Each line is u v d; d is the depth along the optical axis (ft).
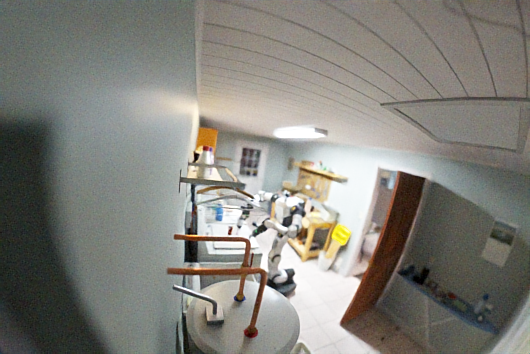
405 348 3.999
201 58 2.144
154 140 0.898
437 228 4.911
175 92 1.256
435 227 5.000
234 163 17.000
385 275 6.032
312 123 5.984
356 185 9.455
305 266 10.123
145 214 0.839
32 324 0.193
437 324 3.679
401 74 1.486
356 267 10.223
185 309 3.259
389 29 0.927
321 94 2.948
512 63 0.396
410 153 6.401
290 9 1.045
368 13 0.855
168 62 0.835
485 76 0.743
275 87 3.055
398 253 5.973
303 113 4.753
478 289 2.763
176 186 2.278
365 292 5.696
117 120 0.425
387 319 5.742
